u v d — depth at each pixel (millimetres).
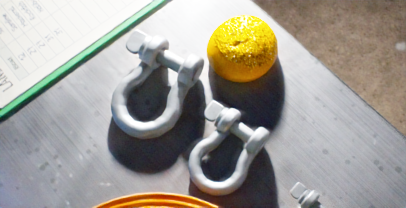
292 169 570
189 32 637
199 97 605
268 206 556
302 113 593
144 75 596
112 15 643
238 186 553
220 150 580
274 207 555
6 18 647
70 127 597
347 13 1657
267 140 583
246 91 606
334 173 566
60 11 648
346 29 1636
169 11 649
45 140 592
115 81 616
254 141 554
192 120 595
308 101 598
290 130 586
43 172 578
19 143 592
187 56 625
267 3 1681
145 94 609
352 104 595
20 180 576
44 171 579
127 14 643
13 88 612
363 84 1565
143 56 594
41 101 610
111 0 651
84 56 626
